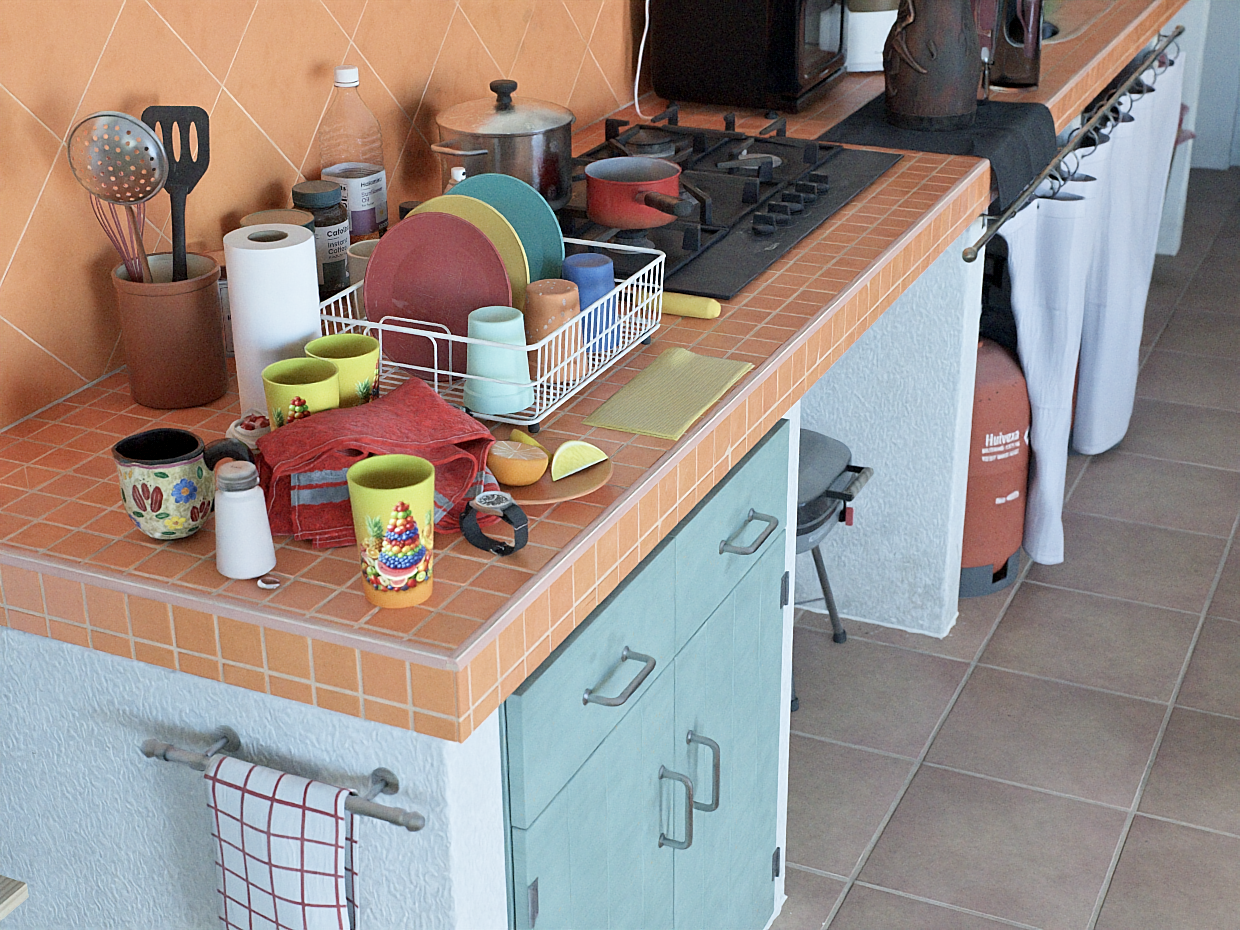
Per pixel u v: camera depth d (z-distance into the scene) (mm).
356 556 1819
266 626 1715
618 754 2014
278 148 2513
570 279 2243
